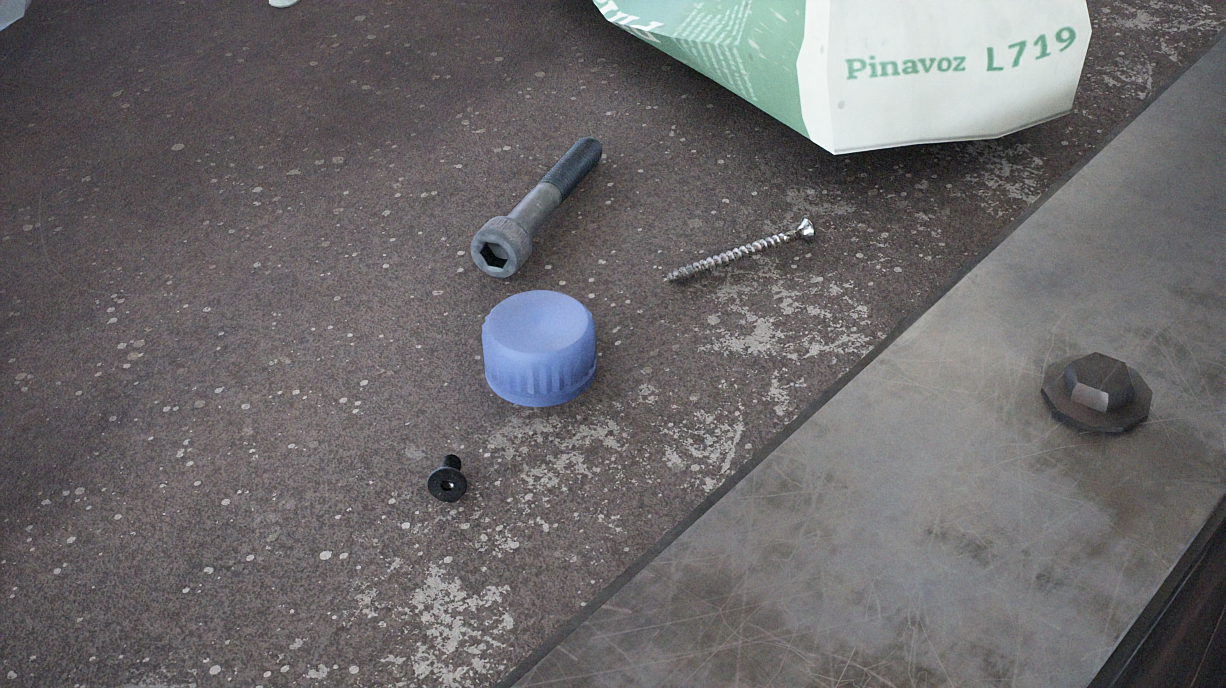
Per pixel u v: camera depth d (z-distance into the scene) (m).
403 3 0.560
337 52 0.531
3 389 0.390
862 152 0.477
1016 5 0.445
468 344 0.404
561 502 0.358
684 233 0.443
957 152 0.477
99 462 0.369
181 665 0.320
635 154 0.477
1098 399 0.326
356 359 0.399
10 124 0.495
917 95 0.439
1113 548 0.298
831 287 0.422
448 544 0.347
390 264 0.432
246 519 0.354
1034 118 0.464
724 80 0.477
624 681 0.274
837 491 0.312
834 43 0.420
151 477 0.365
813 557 0.298
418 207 0.454
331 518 0.354
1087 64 0.522
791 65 0.435
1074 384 0.329
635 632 0.283
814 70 0.426
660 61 0.523
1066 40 0.455
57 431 0.377
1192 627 0.351
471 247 0.422
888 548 0.299
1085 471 0.316
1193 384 0.337
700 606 0.288
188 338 0.406
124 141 0.486
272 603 0.333
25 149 0.483
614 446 0.373
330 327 0.410
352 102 0.503
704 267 0.424
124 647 0.323
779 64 0.441
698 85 0.510
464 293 0.421
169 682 0.316
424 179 0.466
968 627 0.283
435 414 0.382
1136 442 0.322
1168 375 0.340
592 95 0.505
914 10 0.429
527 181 0.465
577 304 0.390
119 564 0.342
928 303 0.362
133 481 0.363
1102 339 0.350
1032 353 0.346
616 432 0.376
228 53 0.531
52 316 0.414
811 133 0.443
